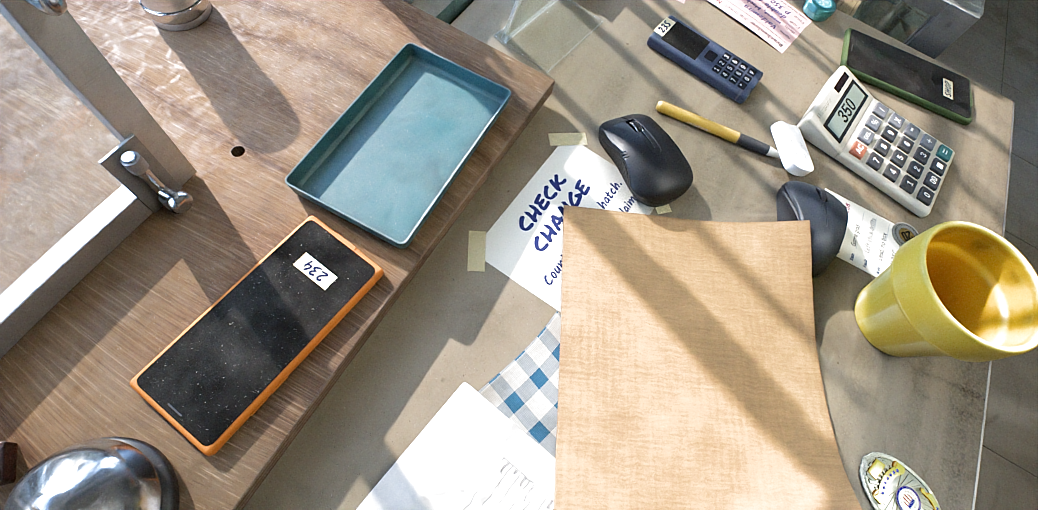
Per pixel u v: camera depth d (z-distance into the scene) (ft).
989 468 4.467
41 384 1.005
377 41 1.507
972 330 1.309
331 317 1.116
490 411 1.196
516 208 1.444
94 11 1.413
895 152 1.684
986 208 1.708
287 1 1.526
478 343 1.268
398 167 1.329
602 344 1.295
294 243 1.175
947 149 1.727
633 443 1.202
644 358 1.296
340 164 1.308
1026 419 4.726
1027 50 7.274
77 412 0.995
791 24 1.963
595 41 1.772
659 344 1.320
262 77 1.396
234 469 0.994
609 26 1.814
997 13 7.564
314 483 1.089
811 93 1.819
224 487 0.979
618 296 1.362
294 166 1.293
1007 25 7.469
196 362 1.038
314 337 1.094
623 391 1.251
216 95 1.351
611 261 1.402
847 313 1.454
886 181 1.637
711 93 1.745
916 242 1.233
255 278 1.128
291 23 1.491
